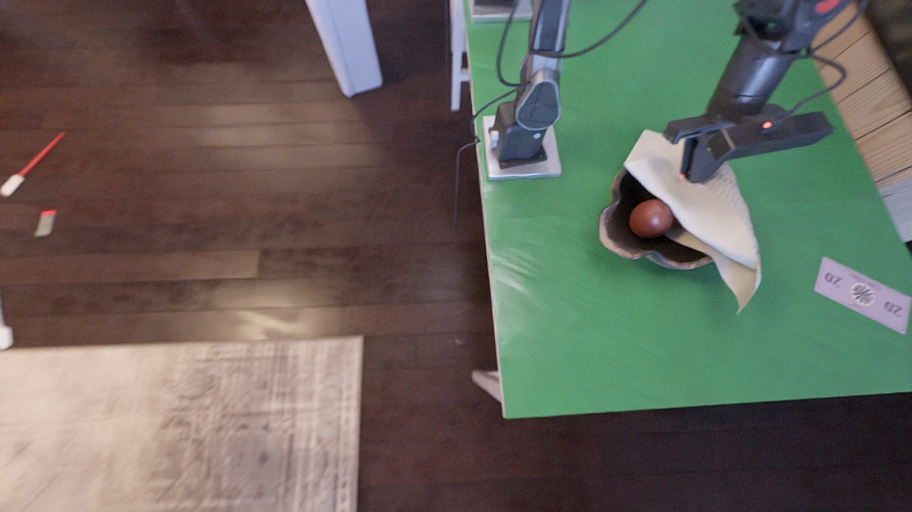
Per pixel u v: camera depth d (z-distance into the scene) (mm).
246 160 1493
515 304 525
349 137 1531
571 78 660
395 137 1532
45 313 1287
